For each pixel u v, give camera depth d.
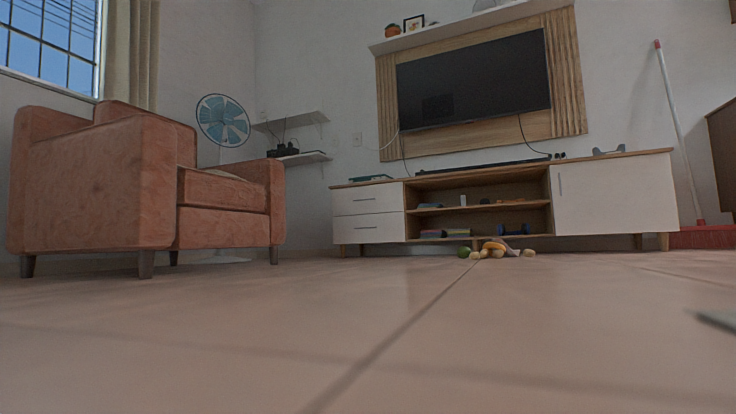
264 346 0.294
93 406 0.191
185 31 2.416
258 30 3.123
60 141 1.236
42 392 0.213
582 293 0.506
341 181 2.657
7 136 1.489
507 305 0.436
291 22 2.978
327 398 0.193
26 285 1.019
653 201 1.542
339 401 0.185
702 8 1.859
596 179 1.635
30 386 0.223
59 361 0.274
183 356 0.275
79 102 1.759
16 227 1.302
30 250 1.268
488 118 2.128
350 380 0.213
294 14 2.972
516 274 0.814
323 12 2.852
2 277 1.434
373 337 0.310
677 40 1.892
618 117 1.972
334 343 0.295
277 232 1.656
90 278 1.216
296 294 0.609
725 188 1.708
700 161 1.811
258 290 0.688
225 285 0.807
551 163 1.700
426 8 2.493
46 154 1.259
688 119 1.845
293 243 2.787
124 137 1.087
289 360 0.256
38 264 1.548
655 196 1.541
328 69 2.787
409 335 0.312
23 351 0.306
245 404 0.186
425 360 0.244
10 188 1.338
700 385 0.188
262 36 3.098
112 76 1.830
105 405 0.191
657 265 0.915
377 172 2.543
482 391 0.191
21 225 1.301
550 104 1.995
